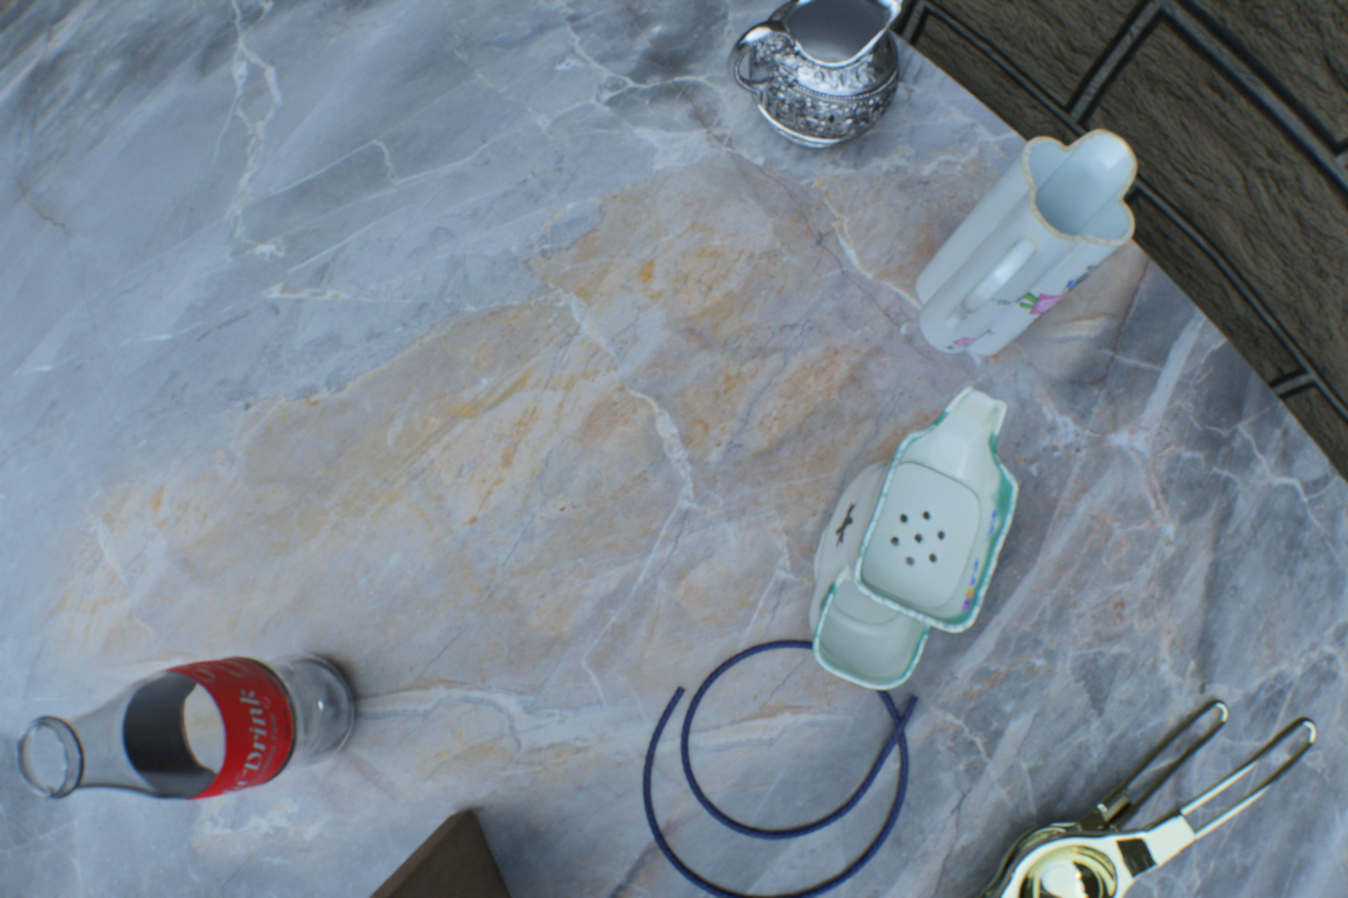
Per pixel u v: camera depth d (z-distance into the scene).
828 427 0.418
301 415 0.407
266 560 0.389
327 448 0.404
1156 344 0.440
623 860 0.365
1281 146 0.501
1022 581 0.405
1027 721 0.388
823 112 0.404
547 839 0.366
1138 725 0.389
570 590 0.394
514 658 0.385
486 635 0.387
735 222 0.442
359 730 0.373
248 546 0.390
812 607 0.370
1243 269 0.623
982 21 0.659
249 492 0.396
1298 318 0.603
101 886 0.341
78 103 0.449
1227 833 0.376
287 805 0.361
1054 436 0.423
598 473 0.407
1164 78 0.550
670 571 0.398
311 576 0.389
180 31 0.464
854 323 0.432
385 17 0.469
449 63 0.461
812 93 0.394
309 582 0.388
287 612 0.384
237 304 0.419
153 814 0.354
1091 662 0.396
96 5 0.471
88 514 0.388
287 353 0.414
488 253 0.432
